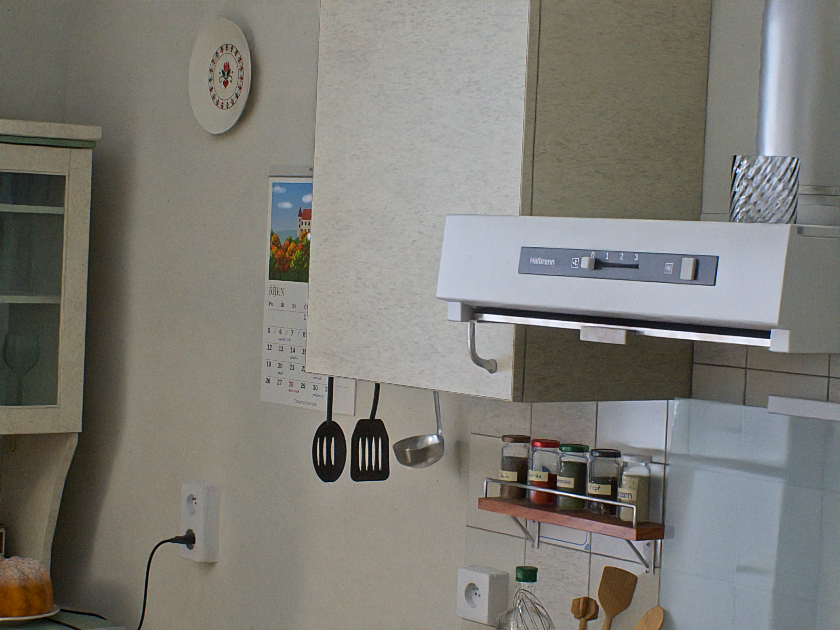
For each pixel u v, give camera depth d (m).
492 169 2.889
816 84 2.654
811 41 2.652
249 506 3.983
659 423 3.100
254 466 3.971
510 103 2.860
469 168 2.929
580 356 2.918
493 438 3.401
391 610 3.626
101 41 4.460
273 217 3.924
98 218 4.460
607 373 2.951
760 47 2.960
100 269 4.451
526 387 2.862
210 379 4.099
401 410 3.610
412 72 3.035
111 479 4.402
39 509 4.372
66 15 4.573
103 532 4.426
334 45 3.190
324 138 3.208
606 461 3.188
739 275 2.323
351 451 3.369
